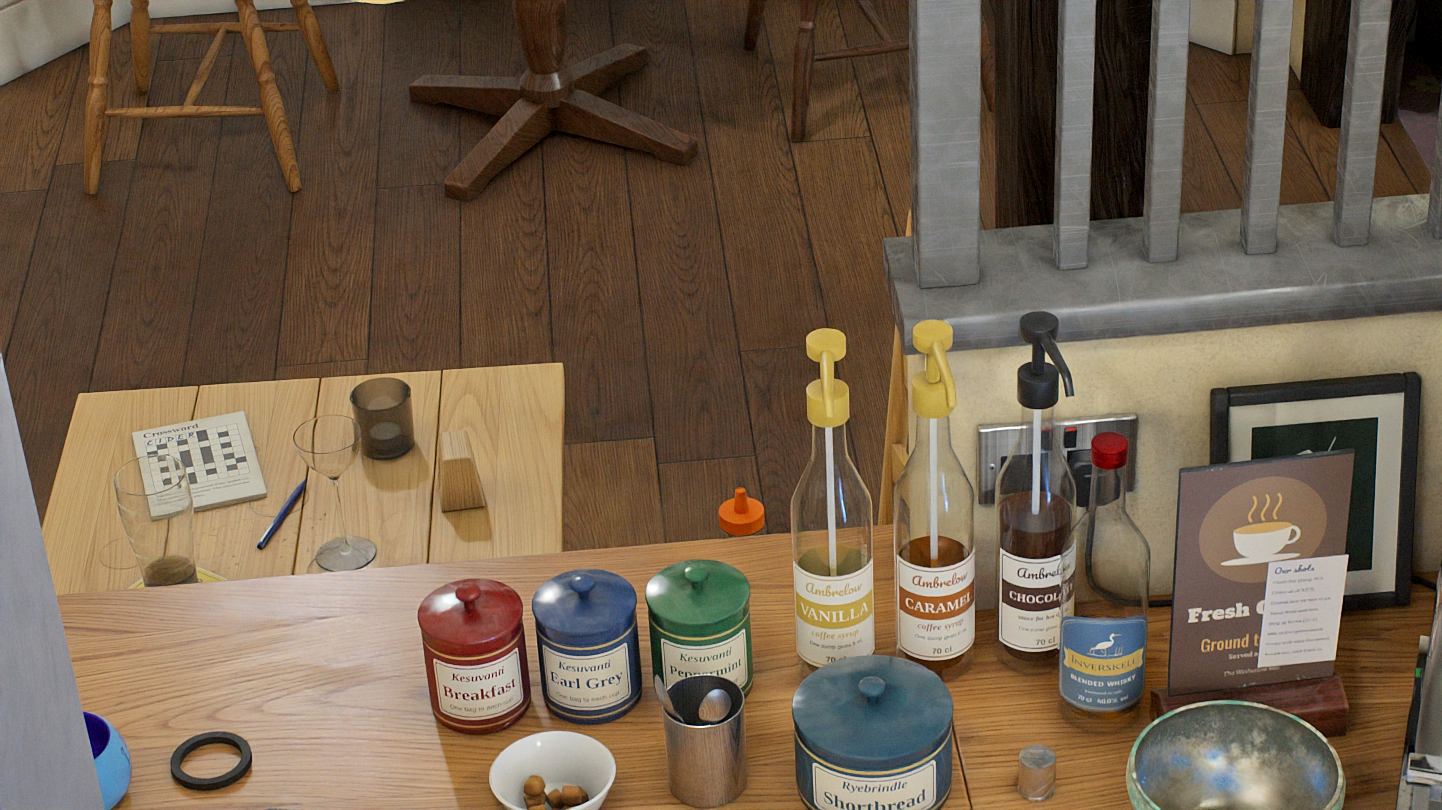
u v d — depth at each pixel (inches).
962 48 92.09
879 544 107.25
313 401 136.65
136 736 99.95
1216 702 93.20
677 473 180.72
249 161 219.79
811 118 220.88
